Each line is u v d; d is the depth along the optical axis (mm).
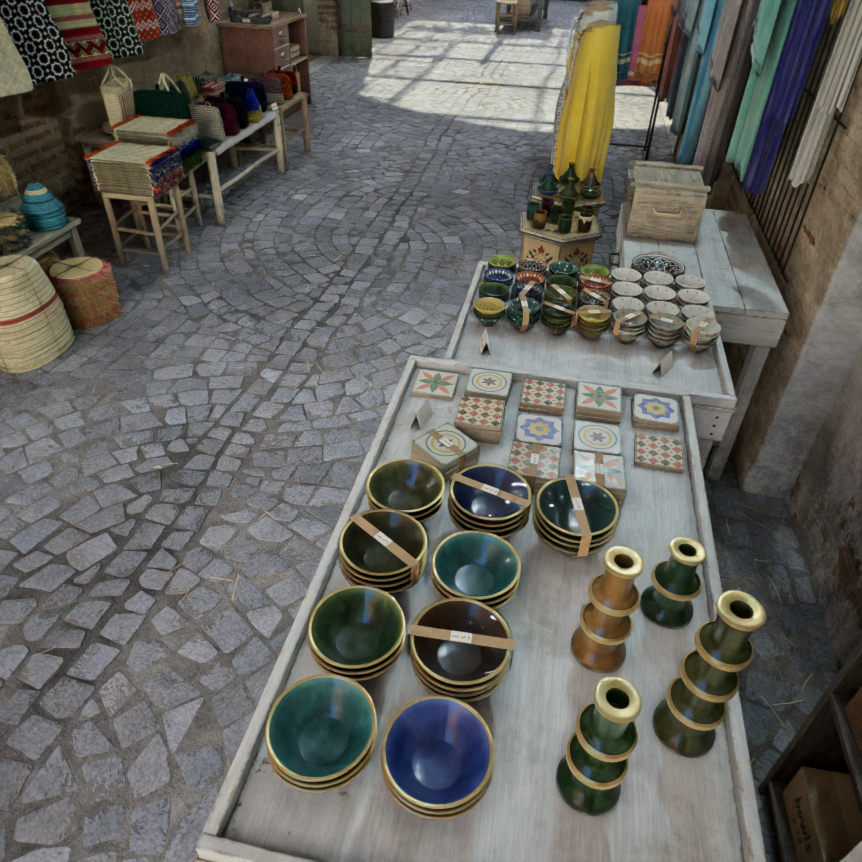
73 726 1761
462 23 11579
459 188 5059
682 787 856
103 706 1806
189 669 1897
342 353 3210
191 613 2040
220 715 1791
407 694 947
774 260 2547
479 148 5872
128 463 2568
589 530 1067
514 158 5673
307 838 800
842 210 1979
